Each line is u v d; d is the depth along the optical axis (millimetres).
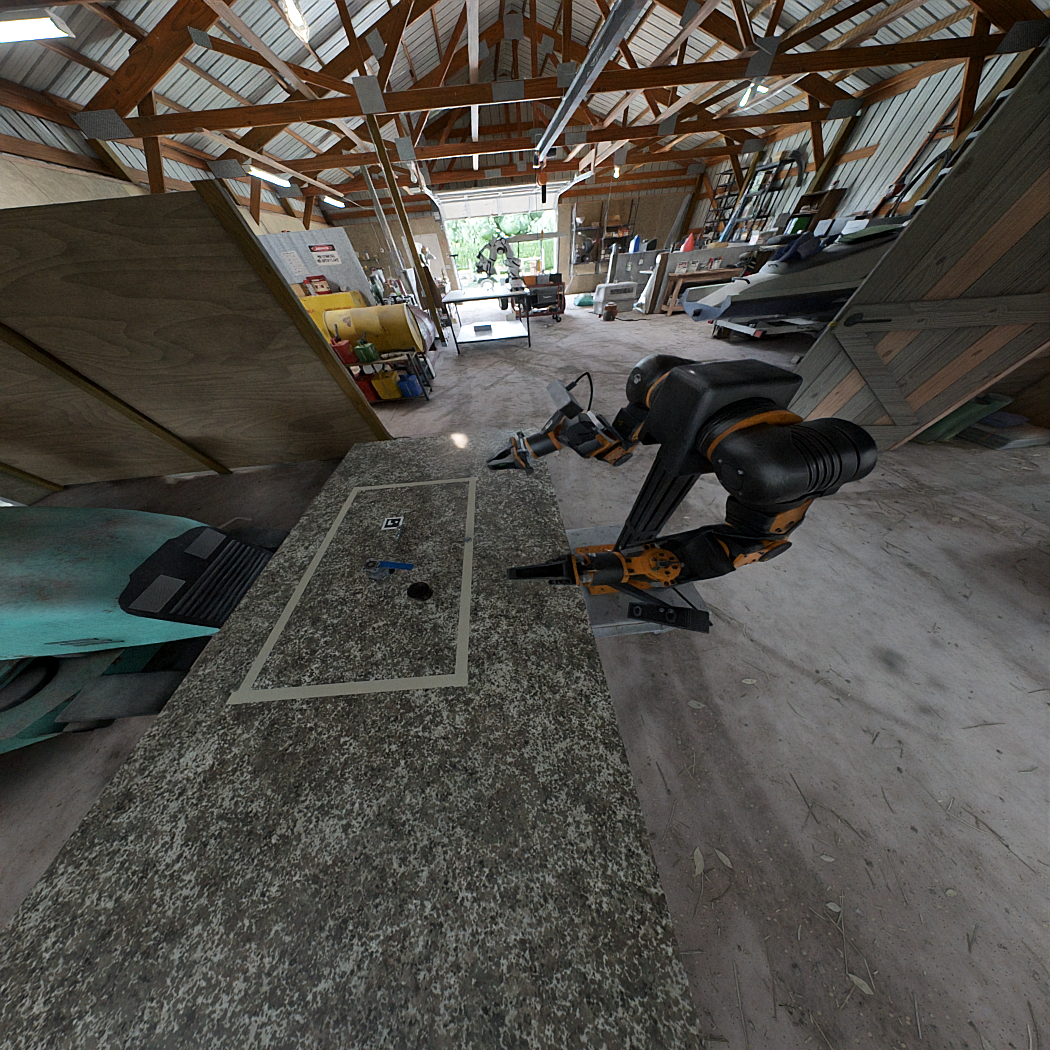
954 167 926
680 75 3135
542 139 4329
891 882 695
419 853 368
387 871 359
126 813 417
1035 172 918
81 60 2649
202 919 342
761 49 3043
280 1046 282
